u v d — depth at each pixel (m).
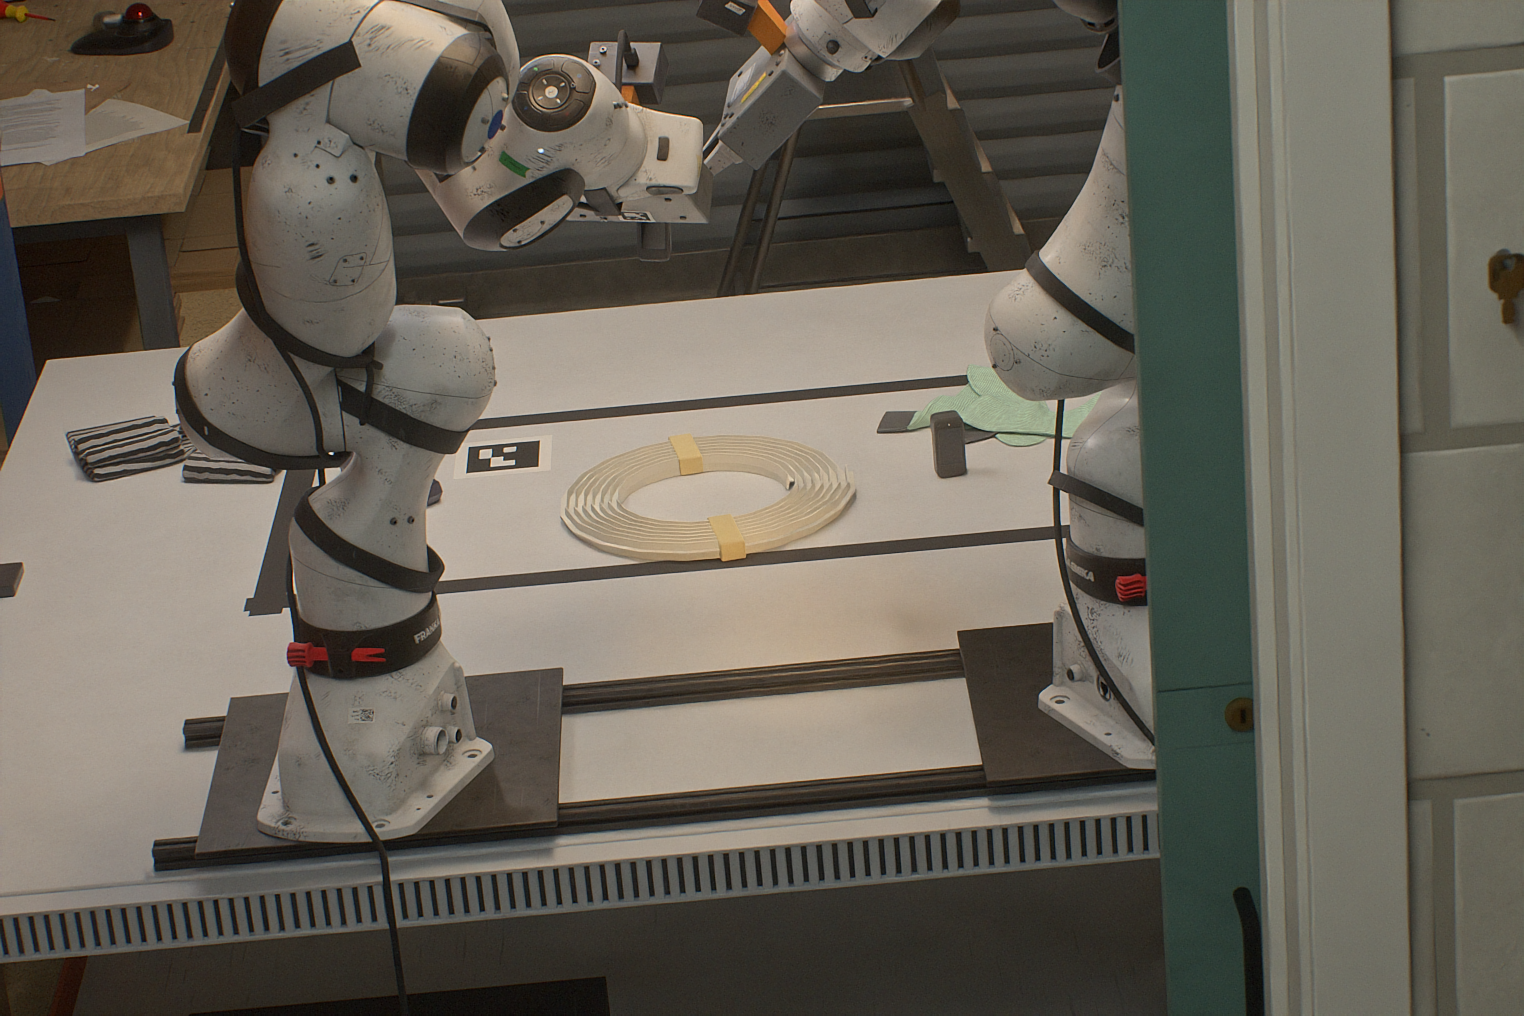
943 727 3.143
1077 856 2.993
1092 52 6.467
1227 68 2.215
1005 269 6.050
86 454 3.836
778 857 2.985
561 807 3.022
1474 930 2.282
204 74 4.954
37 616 3.529
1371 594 2.177
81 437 3.881
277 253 2.767
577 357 4.068
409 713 3.017
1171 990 2.448
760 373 3.972
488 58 2.728
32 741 3.271
